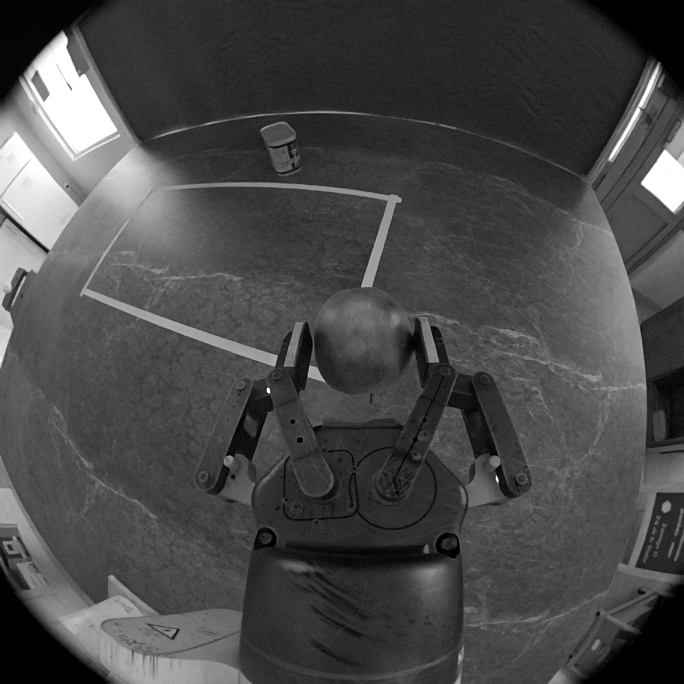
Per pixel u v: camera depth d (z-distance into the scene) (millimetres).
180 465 267
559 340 297
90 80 541
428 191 409
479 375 110
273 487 85
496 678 106
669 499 407
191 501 250
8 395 313
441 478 81
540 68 257
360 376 143
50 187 1101
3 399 309
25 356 352
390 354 141
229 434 101
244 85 498
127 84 413
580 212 394
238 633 53
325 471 81
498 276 338
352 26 309
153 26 226
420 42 317
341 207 400
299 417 100
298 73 457
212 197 444
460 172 432
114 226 464
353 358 141
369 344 139
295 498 81
